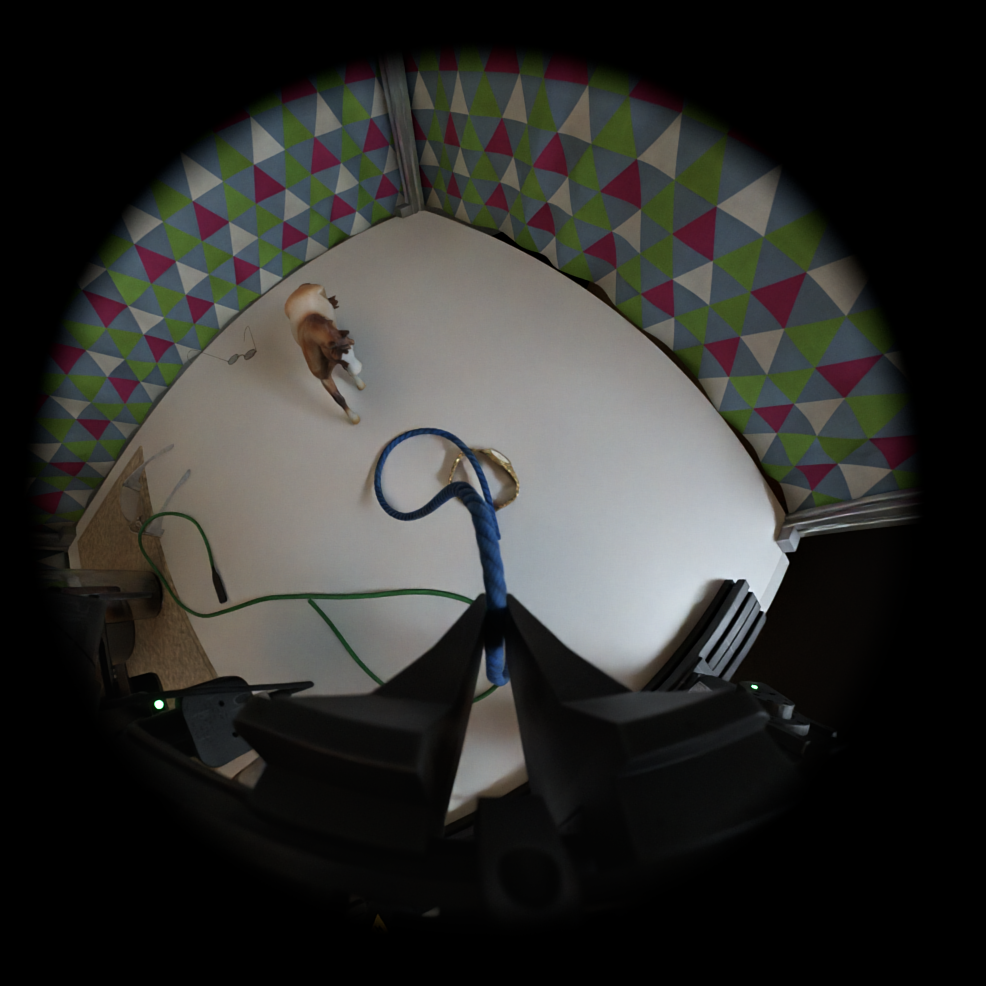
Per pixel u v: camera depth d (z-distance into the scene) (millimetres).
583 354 344
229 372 356
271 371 350
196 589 279
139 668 238
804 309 143
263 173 219
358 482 309
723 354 272
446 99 206
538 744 53
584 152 186
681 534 292
